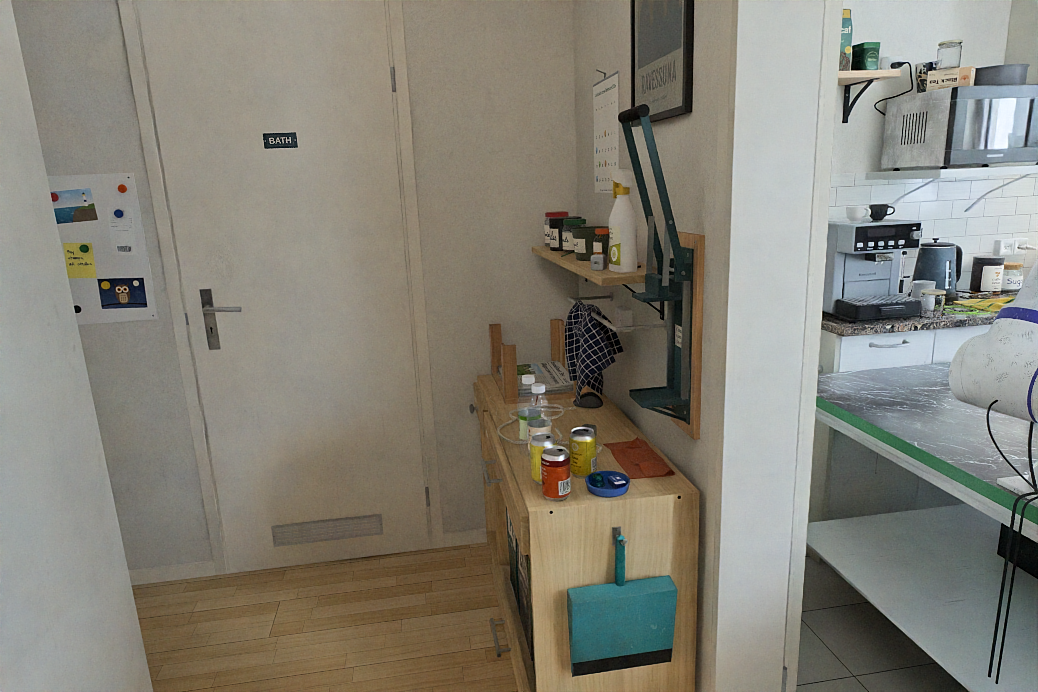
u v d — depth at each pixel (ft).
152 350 7.747
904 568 6.640
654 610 4.948
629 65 5.916
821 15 3.983
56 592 3.868
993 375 4.486
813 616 7.157
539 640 5.077
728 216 4.218
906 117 8.027
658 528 5.014
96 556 4.357
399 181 7.664
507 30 7.551
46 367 3.953
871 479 7.924
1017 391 4.347
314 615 7.561
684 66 4.652
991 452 5.043
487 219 8.005
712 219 4.544
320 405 8.119
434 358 8.298
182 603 7.899
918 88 8.188
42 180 4.074
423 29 7.411
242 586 8.190
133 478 8.055
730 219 4.195
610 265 5.517
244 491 8.218
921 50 8.368
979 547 6.945
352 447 8.305
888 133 8.346
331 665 6.747
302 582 8.216
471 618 7.383
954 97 7.312
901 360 7.611
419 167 7.744
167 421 7.962
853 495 7.936
